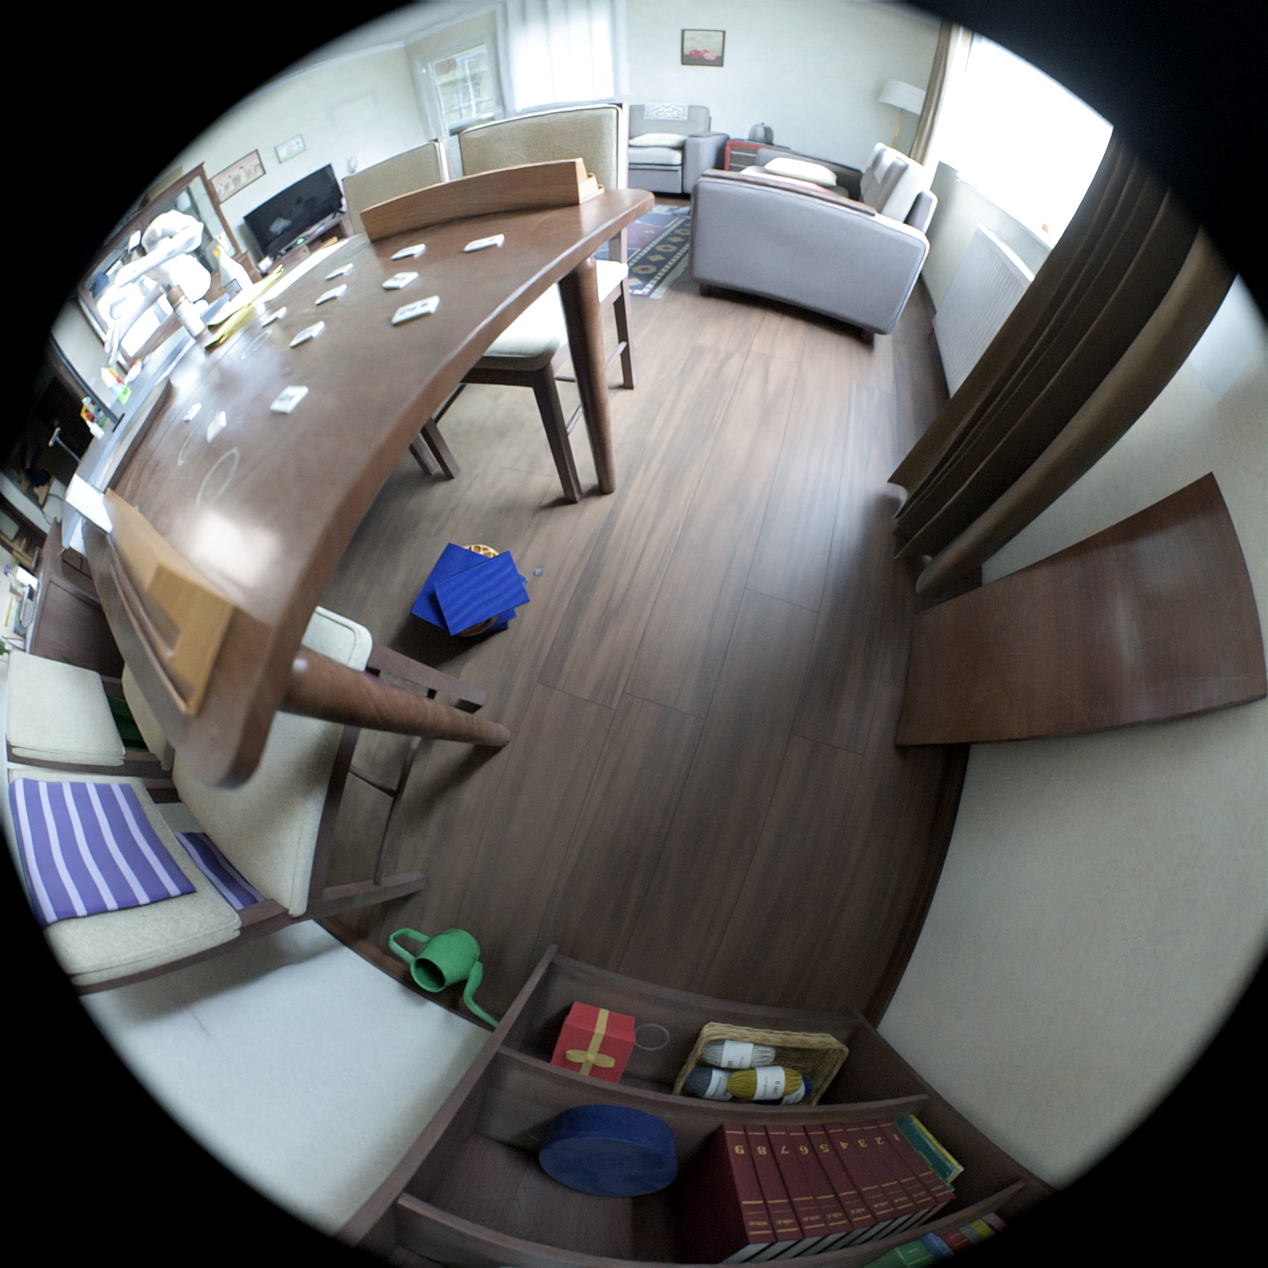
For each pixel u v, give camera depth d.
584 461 1.123
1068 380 0.365
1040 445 0.530
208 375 0.305
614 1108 0.328
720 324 1.344
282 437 0.227
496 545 1.044
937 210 1.240
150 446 0.272
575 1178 0.223
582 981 0.670
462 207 0.348
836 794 0.870
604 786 0.877
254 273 1.129
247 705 0.166
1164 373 0.178
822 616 0.993
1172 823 0.221
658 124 1.528
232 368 0.292
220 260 0.305
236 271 0.376
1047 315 0.356
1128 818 0.314
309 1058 0.270
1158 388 0.206
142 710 0.411
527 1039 0.615
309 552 0.194
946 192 1.057
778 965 0.752
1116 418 0.303
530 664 0.954
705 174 0.838
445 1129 0.178
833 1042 0.561
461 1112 0.229
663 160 1.570
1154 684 0.302
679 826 0.853
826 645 0.971
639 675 0.949
